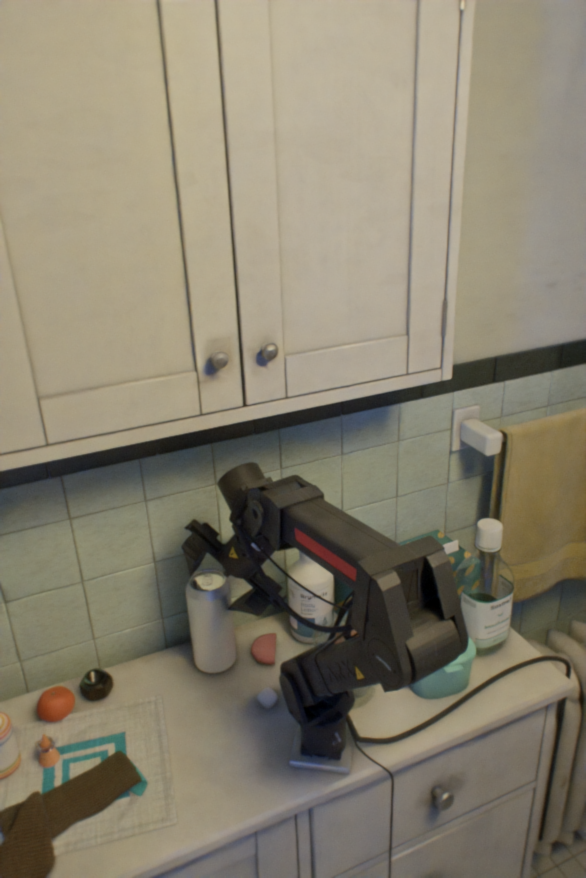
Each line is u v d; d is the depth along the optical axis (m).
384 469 1.209
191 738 0.962
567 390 1.323
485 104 1.034
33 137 0.665
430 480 1.263
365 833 0.974
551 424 1.218
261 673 1.069
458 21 0.791
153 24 0.672
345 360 0.897
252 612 0.965
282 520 0.807
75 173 0.692
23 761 0.935
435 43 0.789
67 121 0.672
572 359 1.293
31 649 1.053
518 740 1.048
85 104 0.673
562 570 1.401
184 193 0.737
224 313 0.805
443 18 0.782
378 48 0.770
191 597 1.013
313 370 0.883
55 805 0.866
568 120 1.104
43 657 1.067
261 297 0.817
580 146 1.133
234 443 1.065
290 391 0.880
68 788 0.888
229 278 0.792
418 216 0.863
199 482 1.065
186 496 1.065
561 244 1.192
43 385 0.756
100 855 0.812
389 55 0.778
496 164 1.080
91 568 1.044
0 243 0.682
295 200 0.796
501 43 1.008
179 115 0.706
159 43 0.680
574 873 1.616
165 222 0.745
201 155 0.729
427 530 1.308
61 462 0.960
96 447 0.803
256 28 0.705
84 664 1.102
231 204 0.763
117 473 1.004
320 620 1.103
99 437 0.800
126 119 0.693
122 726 0.983
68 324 0.743
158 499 1.047
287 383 0.875
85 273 0.731
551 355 1.267
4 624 1.019
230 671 1.076
